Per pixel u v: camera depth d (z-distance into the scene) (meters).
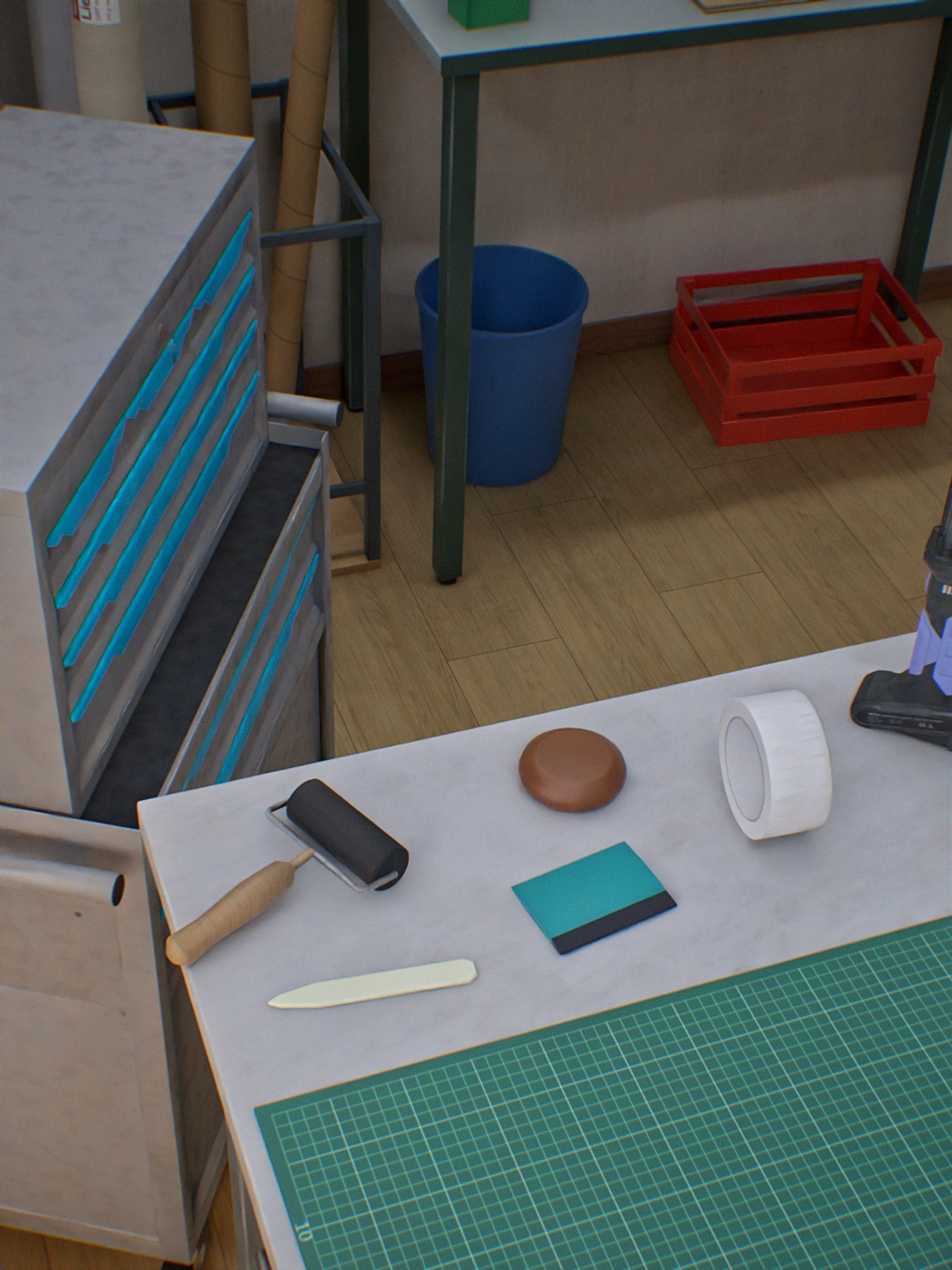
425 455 3.405
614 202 3.474
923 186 3.603
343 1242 1.212
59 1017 1.876
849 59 3.452
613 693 2.958
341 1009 1.352
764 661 3.027
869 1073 1.325
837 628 3.094
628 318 3.638
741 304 3.630
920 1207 1.247
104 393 1.603
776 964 1.393
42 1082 1.953
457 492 3.019
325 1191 1.239
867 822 1.508
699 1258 1.213
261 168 3.196
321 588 2.254
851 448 3.470
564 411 3.321
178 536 1.868
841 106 3.510
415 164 3.289
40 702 1.611
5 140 1.889
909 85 3.531
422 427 3.469
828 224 3.669
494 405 3.212
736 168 3.517
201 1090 2.091
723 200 3.552
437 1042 1.334
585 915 1.418
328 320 3.426
